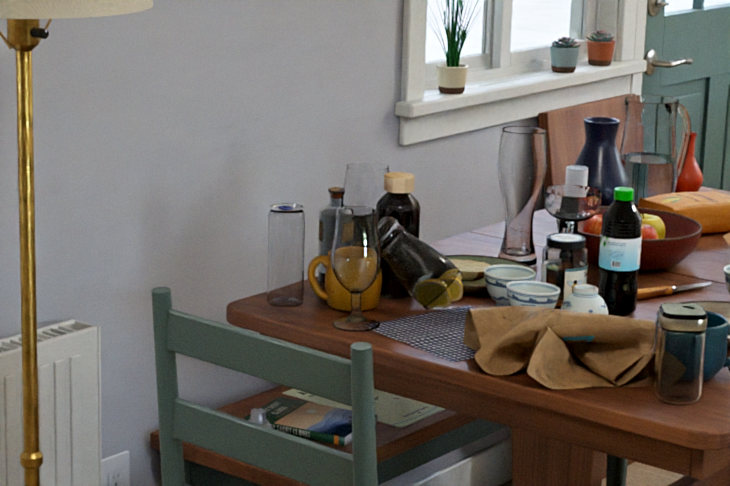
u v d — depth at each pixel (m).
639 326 2.437
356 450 2.113
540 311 2.477
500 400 2.520
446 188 3.702
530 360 2.405
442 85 3.615
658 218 3.112
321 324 2.684
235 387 3.264
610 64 4.089
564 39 3.948
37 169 2.781
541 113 3.905
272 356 2.180
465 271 2.902
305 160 3.312
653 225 3.092
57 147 2.807
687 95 4.519
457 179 3.729
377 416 3.171
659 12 4.313
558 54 3.940
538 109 3.912
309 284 2.906
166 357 2.309
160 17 2.940
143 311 3.032
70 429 2.799
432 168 3.649
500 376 2.462
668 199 3.317
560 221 2.976
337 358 2.113
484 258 3.030
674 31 4.391
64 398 2.769
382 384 2.653
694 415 2.326
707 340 2.425
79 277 2.896
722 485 3.319
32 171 2.323
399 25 3.473
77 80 2.816
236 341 2.218
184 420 2.322
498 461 4.041
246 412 3.175
